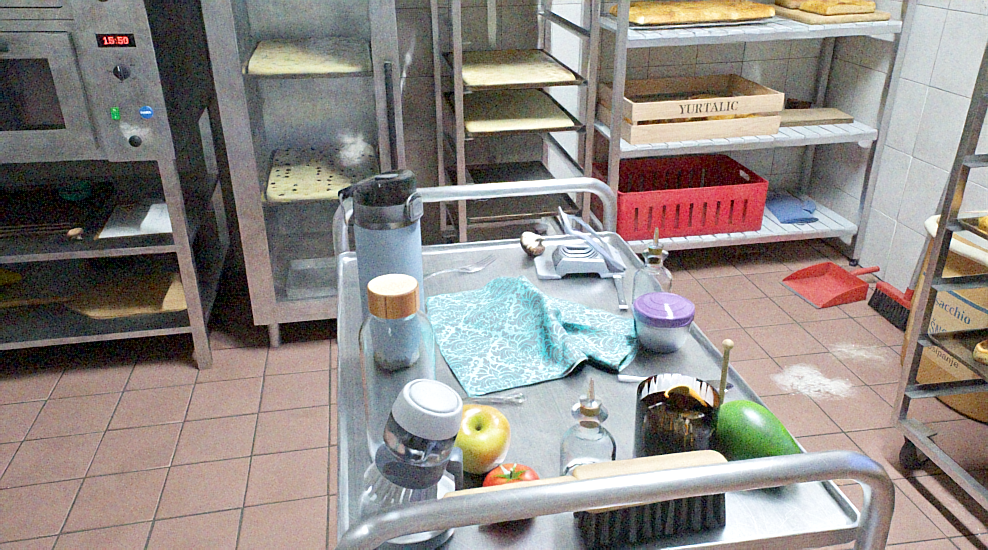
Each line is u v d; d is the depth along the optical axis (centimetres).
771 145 301.7
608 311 117.8
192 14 274.8
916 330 199.2
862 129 307.9
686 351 107.4
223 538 193.4
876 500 72.2
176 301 269.4
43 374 260.4
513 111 282.5
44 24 210.9
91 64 213.8
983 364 189.1
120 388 252.3
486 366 103.4
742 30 282.3
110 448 225.3
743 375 256.6
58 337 248.9
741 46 332.9
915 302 250.2
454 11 241.0
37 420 237.8
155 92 219.2
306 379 255.7
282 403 243.7
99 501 205.9
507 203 289.6
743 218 330.2
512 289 116.2
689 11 283.6
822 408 240.5
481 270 131.1
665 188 353.4
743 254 343.4
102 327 254.3
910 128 297.1
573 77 262.5
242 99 232.4
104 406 243.7
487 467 82.0
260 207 246.9
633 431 91.3
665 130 294.0
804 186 361.7
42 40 209.2
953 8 273.6
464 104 291.7
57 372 261.3
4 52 204.0
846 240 339.5
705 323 287.8
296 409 240.8
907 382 204.7
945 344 197.3
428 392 71.2
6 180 296.5
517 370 102.5
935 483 210.8
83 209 263.0
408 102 316.6
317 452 222.2
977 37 264.5
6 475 215.8
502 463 86.2
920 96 291.0
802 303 302.0
